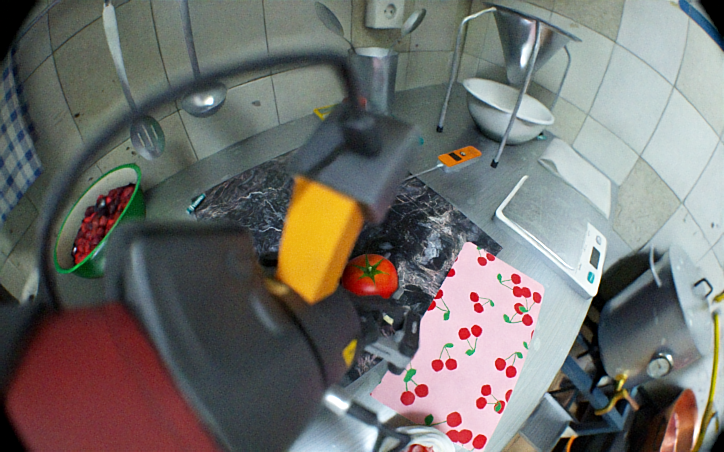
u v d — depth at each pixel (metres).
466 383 0.217
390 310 0.195
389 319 0.205
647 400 0.402
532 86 0.572
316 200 0.098
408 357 0.147
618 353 0.363
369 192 0.089
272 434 0.054
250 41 0.342
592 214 0.385
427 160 0.440
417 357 0.235
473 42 0.635
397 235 0.330
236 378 0.054
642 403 0.409
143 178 0.364
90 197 0.259
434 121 0.544
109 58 0.175
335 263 0.107
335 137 0.099
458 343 0.244
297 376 0.073
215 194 0.369
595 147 0.498
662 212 0.361
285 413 0.062
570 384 0.824
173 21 0.219
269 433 0.053
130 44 0.190
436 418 0.195
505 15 0.296
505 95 0.539
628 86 0.315
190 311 0.056
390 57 0.422
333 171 0.094
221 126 0.426
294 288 0.110
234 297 0.073
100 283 0.248
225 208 0.350
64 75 0.115
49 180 0.182
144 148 0.305
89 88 0.176
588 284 0.268
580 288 0.272
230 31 0.303
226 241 0.079
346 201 0.093
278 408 0.060
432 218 0.351
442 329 0.254
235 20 0.293
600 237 0.322
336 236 0.097
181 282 0.057
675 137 0.246
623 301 0.410
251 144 0.463
